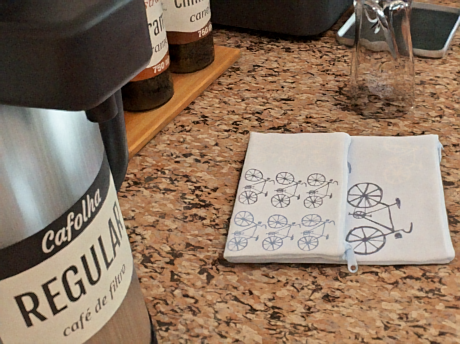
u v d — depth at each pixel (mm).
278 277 551
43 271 340
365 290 532
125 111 770
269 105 784
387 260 551
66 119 332
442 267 547
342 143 679
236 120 761
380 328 498
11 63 257
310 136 693
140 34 281
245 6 917
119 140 489
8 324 341
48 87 258
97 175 369
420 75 822
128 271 418
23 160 311
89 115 289
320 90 806
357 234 578
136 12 275
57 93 258
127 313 415
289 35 939
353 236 576
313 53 889
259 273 557
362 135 720
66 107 261
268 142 690
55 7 258
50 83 256
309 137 692
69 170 340
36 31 246
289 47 908
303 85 819
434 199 603
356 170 657
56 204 335
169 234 605
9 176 308
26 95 263
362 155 673
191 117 773
